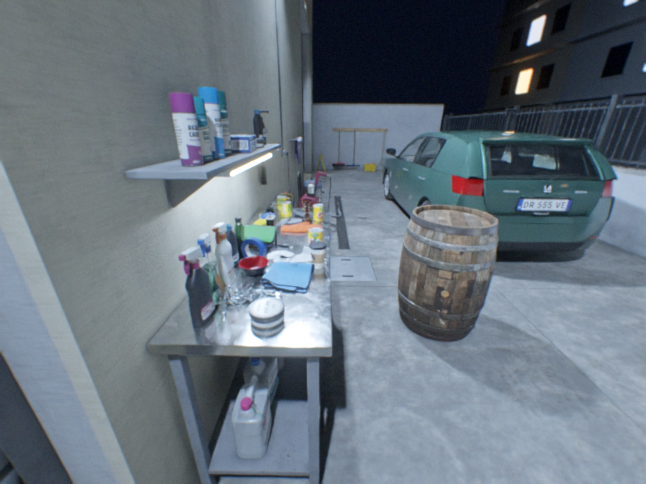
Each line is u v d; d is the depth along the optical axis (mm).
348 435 1444
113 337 711
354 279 2926
